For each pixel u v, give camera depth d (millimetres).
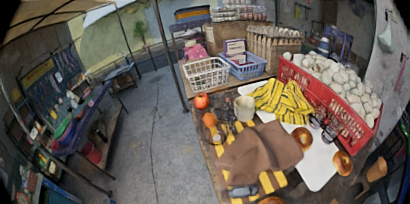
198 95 550
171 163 1342
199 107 546
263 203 245
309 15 1636
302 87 513
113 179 1169
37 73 767
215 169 362
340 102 290
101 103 2795
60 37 1333
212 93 677
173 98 2295
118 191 1078
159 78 3104
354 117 231
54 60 1283
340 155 248
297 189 259
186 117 1870
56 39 1196
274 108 486
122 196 1035
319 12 1573
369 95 240
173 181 1178
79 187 1027
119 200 992
